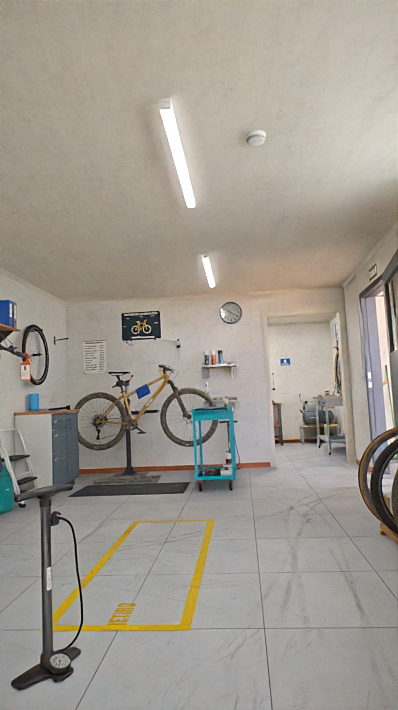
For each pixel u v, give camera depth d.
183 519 3.725
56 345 6.269
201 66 2.051
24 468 4.914
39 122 2.398
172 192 3.277
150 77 2.105
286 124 2.521
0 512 4.172
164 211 3.598
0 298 4.852
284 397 9.398
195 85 2.173
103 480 5.800
